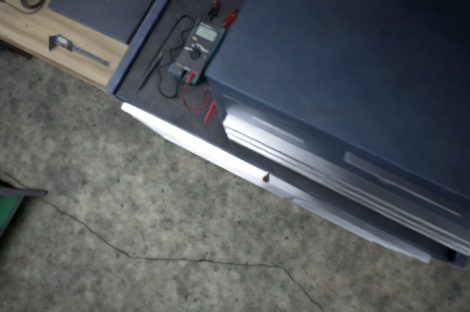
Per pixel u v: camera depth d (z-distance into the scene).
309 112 0.428
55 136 1.939
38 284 1.802
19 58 2.043
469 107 0.414
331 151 0.502
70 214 1.854
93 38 1.027
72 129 1.938
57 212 1.861
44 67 2.020
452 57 0.427
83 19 1.011
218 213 1.795
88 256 1.807
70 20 1.044
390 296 1.661
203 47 0.865
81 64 1.015
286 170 0.834
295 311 1.683
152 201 1.832
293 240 1.742
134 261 1.784
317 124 0.425
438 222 0.553
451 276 1.656
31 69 2.024
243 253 1.750
